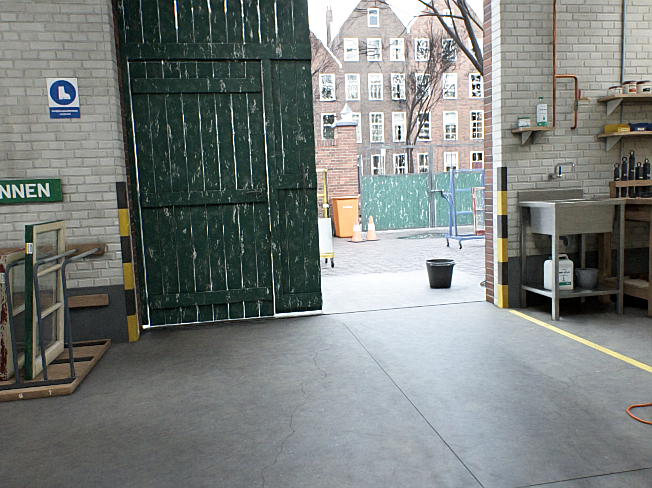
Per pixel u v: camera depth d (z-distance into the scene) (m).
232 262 4.320
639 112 4.446
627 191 4.497
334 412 2.485
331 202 11.760
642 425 2.230
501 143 4.247
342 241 10.512
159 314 4.254
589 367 2.933
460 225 12.404
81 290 3.774
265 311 4.408
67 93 3.633
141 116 4.088
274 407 2.573
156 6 4.033
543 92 4.270
